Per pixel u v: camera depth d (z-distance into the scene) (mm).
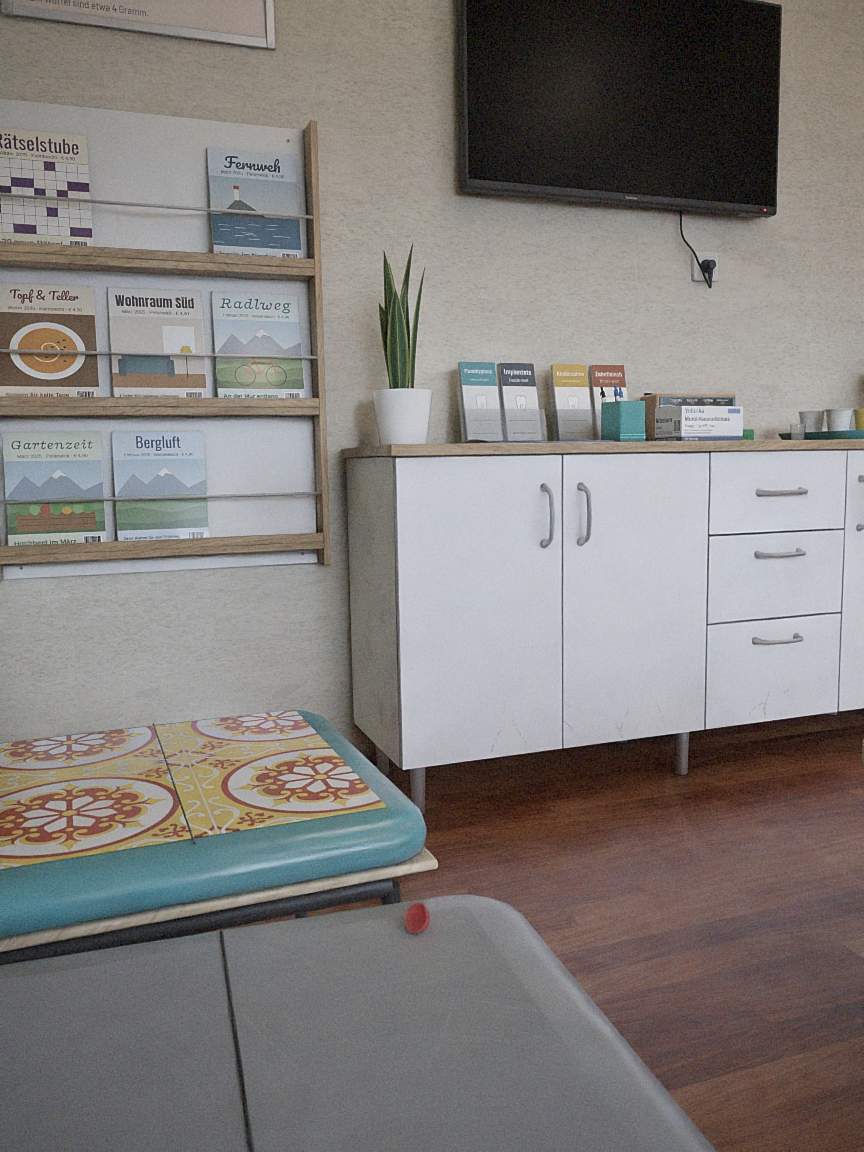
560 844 1944
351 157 2292
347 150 2287
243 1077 480
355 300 2334
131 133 2102
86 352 2060
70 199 2016
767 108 2586
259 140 2197
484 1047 502
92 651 2213
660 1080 1199
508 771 2411
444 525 2009
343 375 2344
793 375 2809
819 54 2715
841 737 2650
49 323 2069
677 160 2509
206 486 2243
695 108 2510
